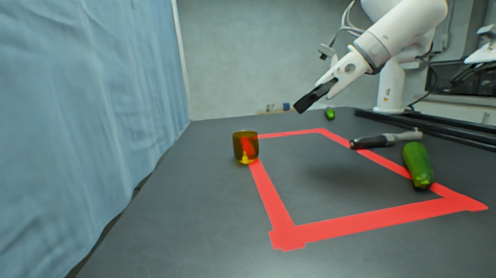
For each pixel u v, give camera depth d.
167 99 0.834
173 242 0.309
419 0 0.332
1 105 0.211
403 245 0.276
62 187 0.269
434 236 0.287
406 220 0.321
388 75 0.891
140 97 0.559
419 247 0.272
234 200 0.406
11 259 0.206
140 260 0.282
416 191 0.394
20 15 0.238
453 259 0.252
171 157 0.668
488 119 1.256
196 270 0.261
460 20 1.724
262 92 2.239
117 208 0.388
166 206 0.402
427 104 1.622
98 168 0.351
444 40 1.835
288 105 2.185
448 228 0.300
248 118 1.232
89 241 0.305
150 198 0.434
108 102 0.405
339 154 0.597
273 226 0.328
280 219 0.343
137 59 0.575
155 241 0.314
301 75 2.261
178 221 0.356
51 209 0.254
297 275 0.245
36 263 0.232
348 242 0.287
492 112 1.234
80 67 0.326
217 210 0.378
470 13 1.651
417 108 1.709
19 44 0.232
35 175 0.239
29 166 0.233
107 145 0.371
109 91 0.420
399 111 0.903
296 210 0.363
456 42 1.770
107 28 0.433
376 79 2.423
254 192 0.430
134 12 0.596
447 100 1.447
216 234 0.320
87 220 0.307
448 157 0.529
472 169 0.461
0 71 0.212
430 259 0.254
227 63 2.100
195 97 2.137
